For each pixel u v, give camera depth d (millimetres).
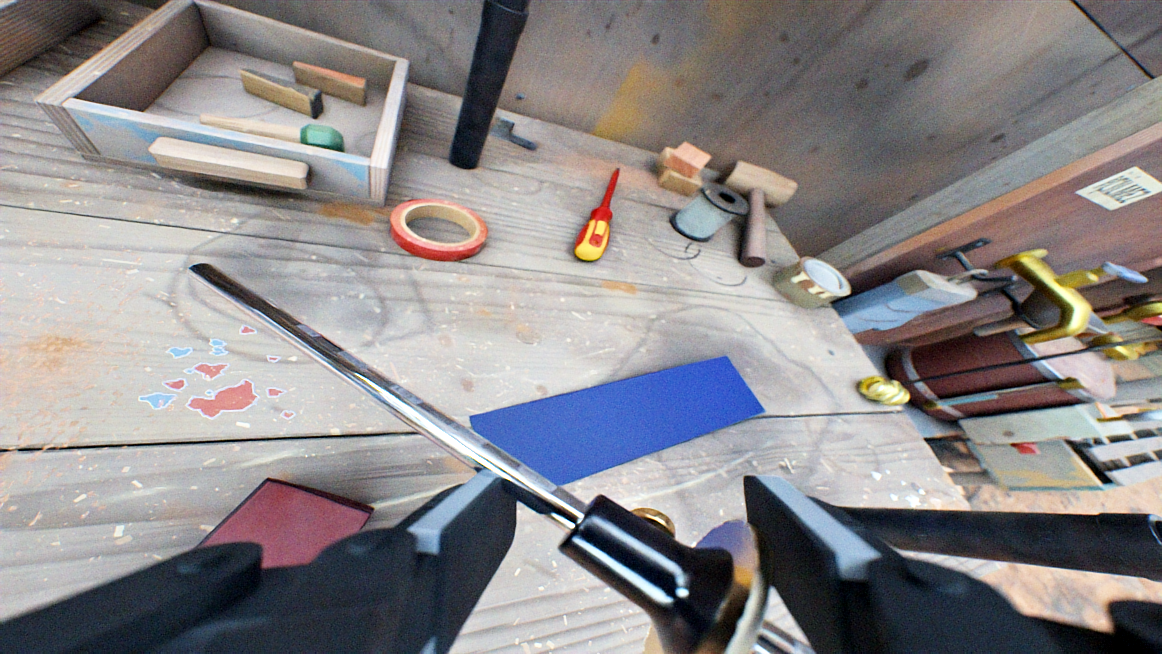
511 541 87
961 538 221
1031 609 1341
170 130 258
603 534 73
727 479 306
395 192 366
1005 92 618
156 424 200
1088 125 373
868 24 498
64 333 209
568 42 486
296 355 245
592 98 562
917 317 751
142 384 208
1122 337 4106
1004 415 877
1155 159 355
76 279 226
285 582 51
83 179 264
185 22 342
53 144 271
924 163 760
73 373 200
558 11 453
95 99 259
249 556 50
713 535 87
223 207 290
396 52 479
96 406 195
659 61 520
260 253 278
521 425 268
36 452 178
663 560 71
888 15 490
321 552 51
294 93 354
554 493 81
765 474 323
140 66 295
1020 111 657
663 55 512
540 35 475
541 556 227
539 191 455
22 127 271
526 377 296
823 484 339
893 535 250
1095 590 1521
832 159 726
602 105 575
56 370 198
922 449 421
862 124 652
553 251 398
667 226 514
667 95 568
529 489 81
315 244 304
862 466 371
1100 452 1008
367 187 324
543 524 238
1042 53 558
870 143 695
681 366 349
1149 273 1455
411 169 395
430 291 312
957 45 536
